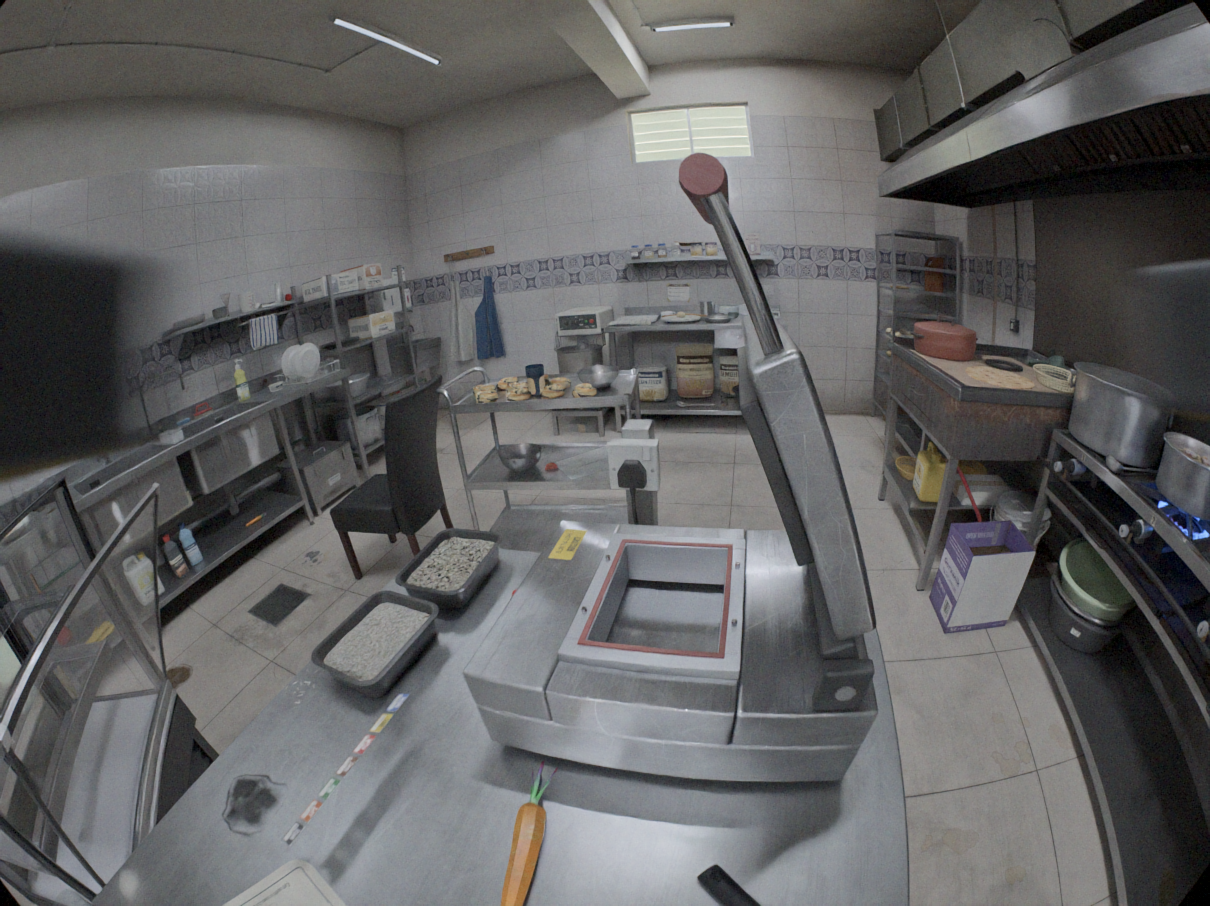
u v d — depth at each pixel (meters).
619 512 2.431
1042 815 0.572
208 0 0.898
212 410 2.511
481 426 4.492
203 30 1.114
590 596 0.491
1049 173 1.266
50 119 0.679
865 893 0.224
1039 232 1.598
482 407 1.892
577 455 2.262
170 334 2.000
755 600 0.468
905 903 0.196
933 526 1.625
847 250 3.483
